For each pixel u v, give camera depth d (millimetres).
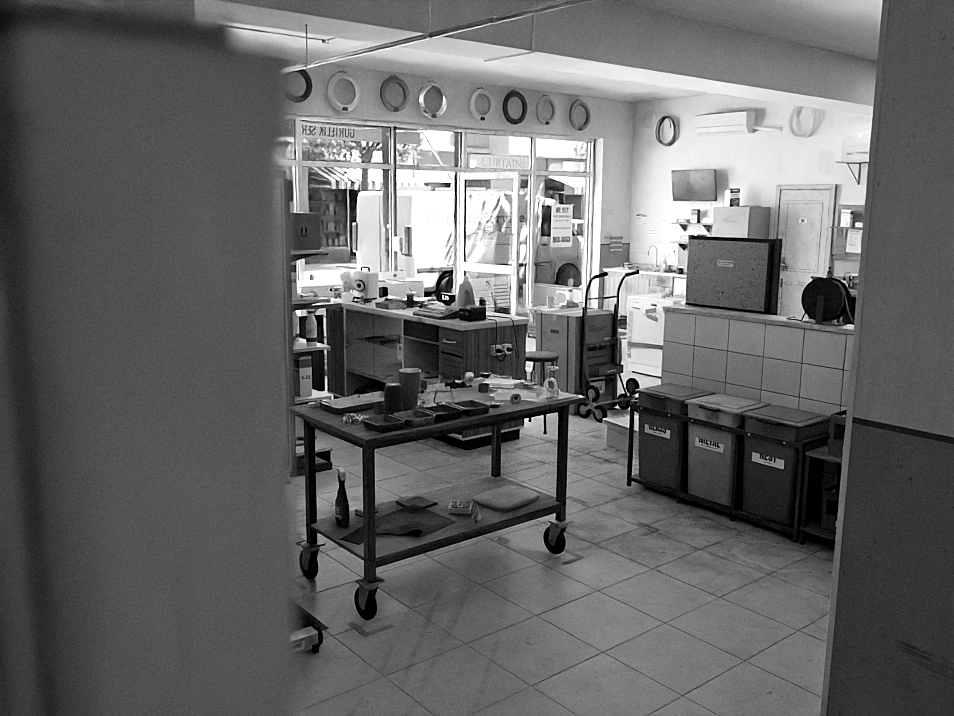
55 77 151
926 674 2307
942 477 2222
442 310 6533
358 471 5840
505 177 10408
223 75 170
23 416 166
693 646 3573
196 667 185
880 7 6455
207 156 171
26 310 160
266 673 196
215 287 175
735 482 4941
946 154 2135
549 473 5840
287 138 182
